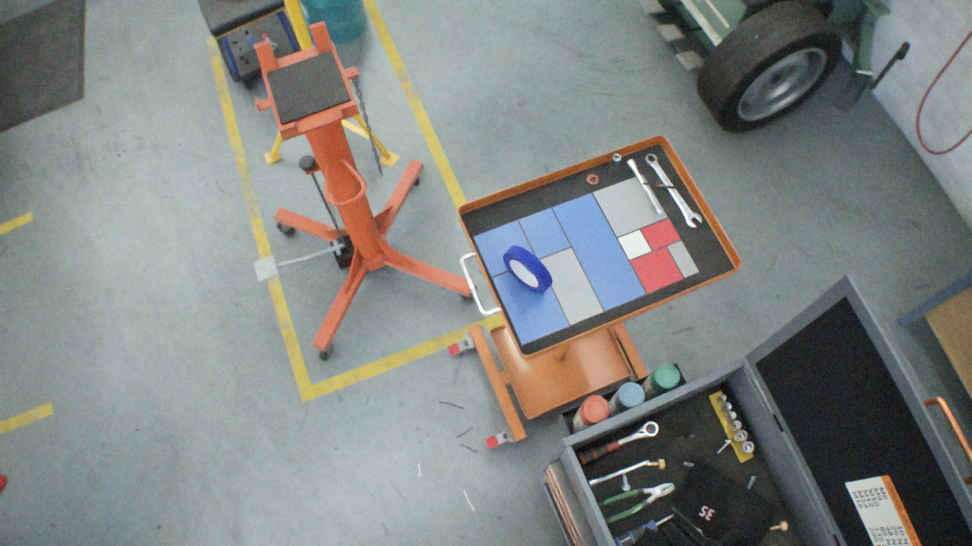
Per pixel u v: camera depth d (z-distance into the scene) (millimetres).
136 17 3183
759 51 2279
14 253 2624
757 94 2522
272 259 2274
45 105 2951
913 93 2627
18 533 2136
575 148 2759
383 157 2755
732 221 2605
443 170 2727
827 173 2693
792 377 1253
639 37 3014
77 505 2186
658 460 1448
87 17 3210
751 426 1466
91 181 2763
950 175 2584
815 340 1140
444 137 2796
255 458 2262
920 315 2263
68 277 2569
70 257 2608
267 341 2441
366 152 2774
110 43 3114
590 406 1463
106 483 2222
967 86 2318
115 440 2288
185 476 2235
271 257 2277
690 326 2429
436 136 2798
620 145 2762
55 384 2378
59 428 2306
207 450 2274
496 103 2864
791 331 1210
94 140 2857
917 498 967
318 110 1540
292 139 2814
